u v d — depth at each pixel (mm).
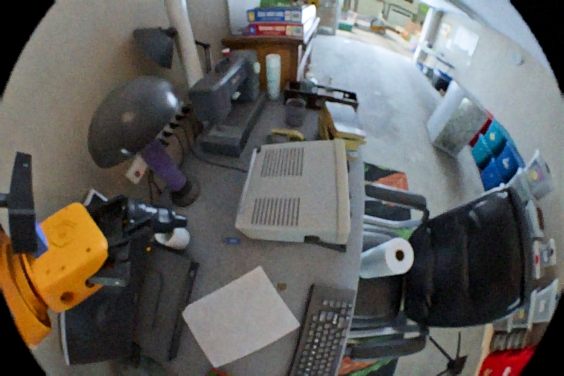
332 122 559
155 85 244
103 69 236
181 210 581
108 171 371
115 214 178
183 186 546
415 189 1486
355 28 5244
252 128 743
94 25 120
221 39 714
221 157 688
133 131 221
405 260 493
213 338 391
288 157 508
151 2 238
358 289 700
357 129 546
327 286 458
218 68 507
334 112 583
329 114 583
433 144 1815
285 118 796
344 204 398
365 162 1613
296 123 776
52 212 180
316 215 406
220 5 554
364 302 672
